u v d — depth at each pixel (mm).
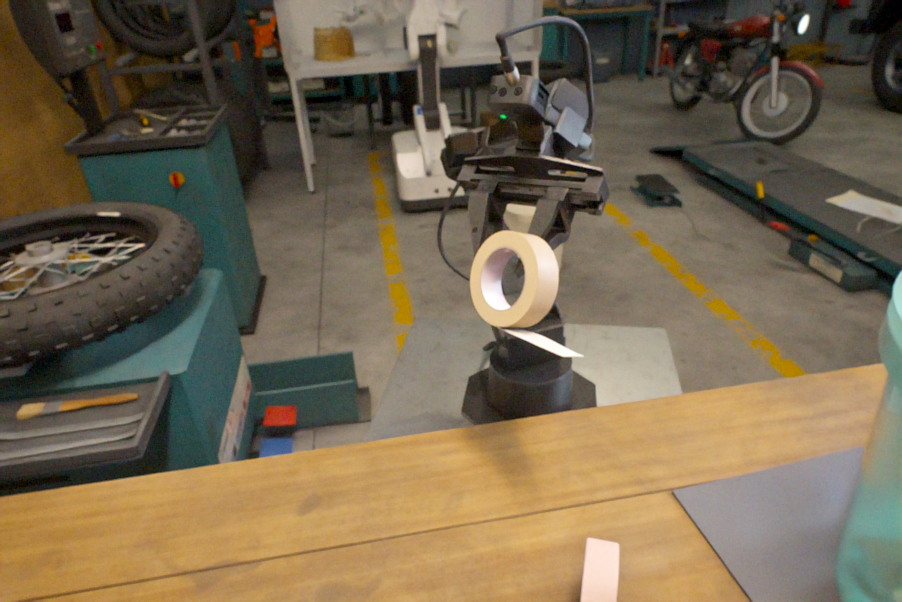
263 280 2985
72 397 1234
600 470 623
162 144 2161
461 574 525
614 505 583
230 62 6805
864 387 719
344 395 1997
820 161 4269
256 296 2842
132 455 1071
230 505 604
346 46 3998
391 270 3063
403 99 4894
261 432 2011
